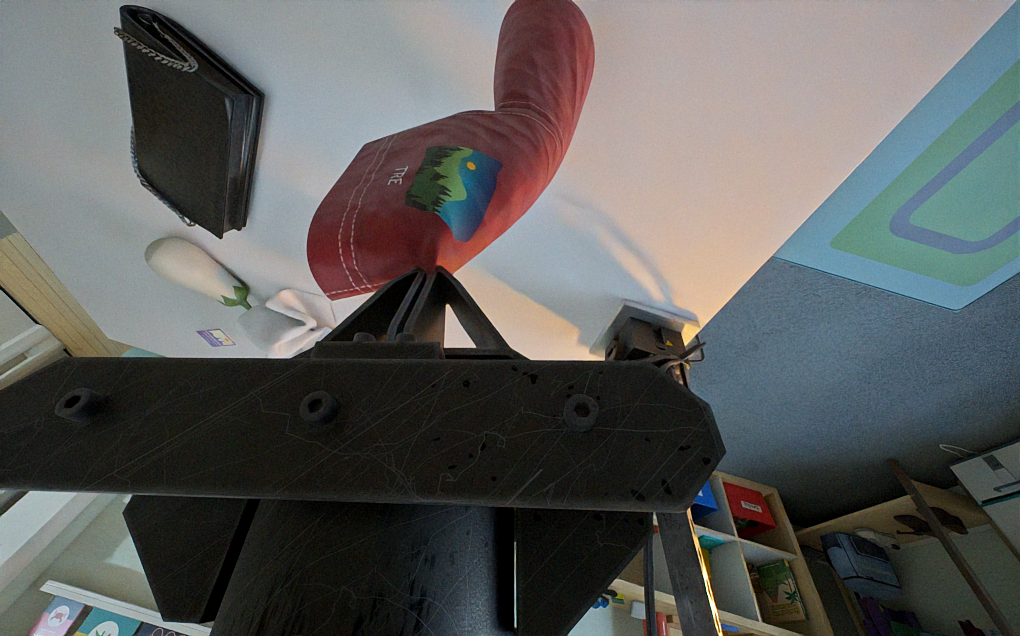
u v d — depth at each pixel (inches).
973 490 61.80
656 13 12.21
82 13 16.02
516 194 6.56
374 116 16.44
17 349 101.59
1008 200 38.03
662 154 15.07
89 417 2.04
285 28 14.79
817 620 66.84
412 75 14.99
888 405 60.53
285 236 22.51
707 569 75.72
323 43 14.87
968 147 35.79
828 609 81.84
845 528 76.14
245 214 20.97
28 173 23.39
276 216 21.58
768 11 11.64
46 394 2.16
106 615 56.53
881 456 69.49
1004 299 45.08
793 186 14.88
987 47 31.06
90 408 2.03
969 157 36.30
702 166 15.07
